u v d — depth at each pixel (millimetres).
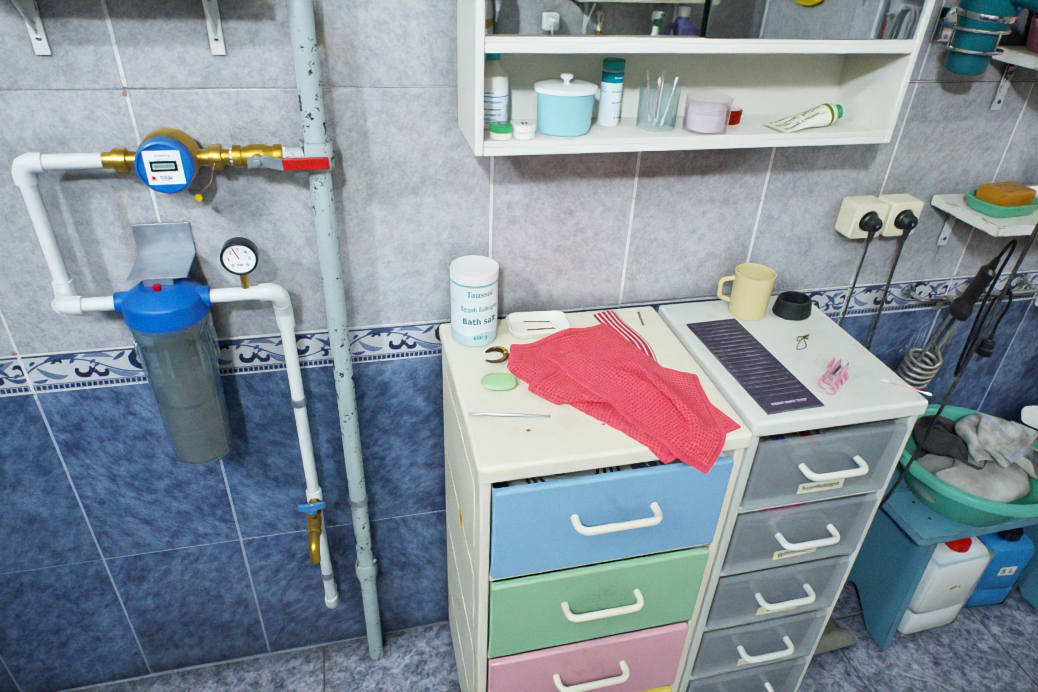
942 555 1606
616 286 1293
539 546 1023
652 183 1198
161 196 1020
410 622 1672
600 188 1179
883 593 1661
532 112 1076
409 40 986
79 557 1335
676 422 1007
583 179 1163
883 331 1522
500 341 1189
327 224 1033
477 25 857
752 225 1292
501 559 1019
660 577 1135
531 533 1004
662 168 1187
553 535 1018
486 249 1190
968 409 1657
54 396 1148
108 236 1033
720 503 1069
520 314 1243
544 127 1001
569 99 969
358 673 1581
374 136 1046
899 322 1518
